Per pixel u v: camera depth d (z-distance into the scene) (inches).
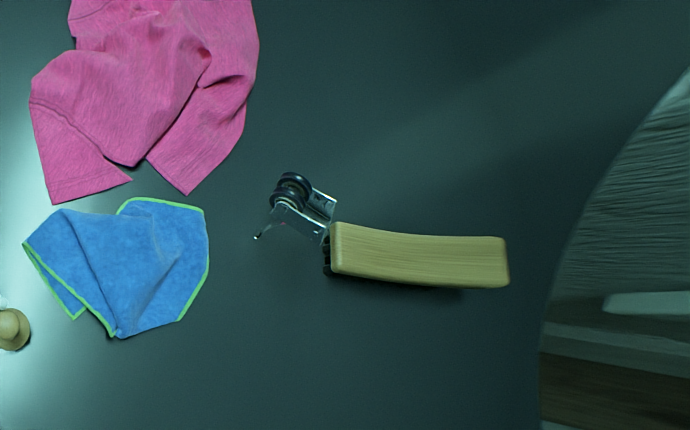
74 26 18.10
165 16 17.00
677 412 42.31
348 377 15.66
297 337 15.95
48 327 16.09
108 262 15.33
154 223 16.60
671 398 42.47
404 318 16.01
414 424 15.33
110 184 16.82
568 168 16.92
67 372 15.81
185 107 17.01
